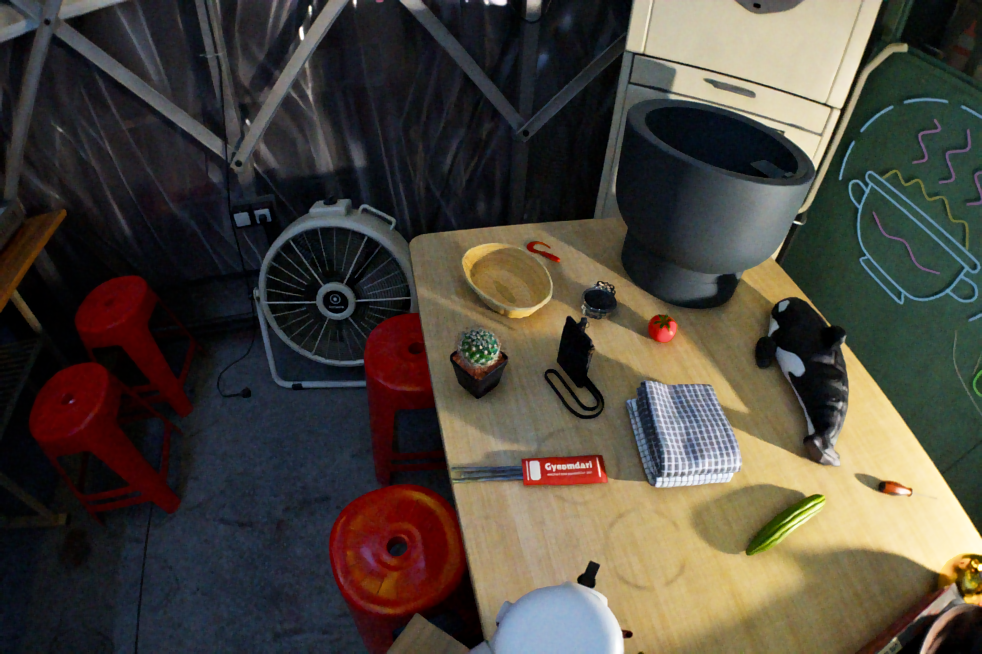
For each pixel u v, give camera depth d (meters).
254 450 1.540
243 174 1.437
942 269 1.185
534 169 2.467
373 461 1.552
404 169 2.910
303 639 1.144
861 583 0.604
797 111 1.071
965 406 1.146
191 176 2.702
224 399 1.672
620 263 1.112
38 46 0.902
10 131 1.275
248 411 1.645
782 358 0.885
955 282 1.137
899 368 1.402
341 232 1.448
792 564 0.634
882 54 1.166
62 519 1.233
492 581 0.619
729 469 0.690
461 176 2.389
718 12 0.971
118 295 1.380
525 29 1.327
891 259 1.381
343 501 1.446
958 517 0.670
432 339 0.917
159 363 1.458
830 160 1.504
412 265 1.068
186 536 1.300
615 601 0.603
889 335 1.433
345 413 1.673
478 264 1.048
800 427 0.812
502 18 2.518
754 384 0.880
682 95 1.155
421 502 0.995
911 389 1.357
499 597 0.604
